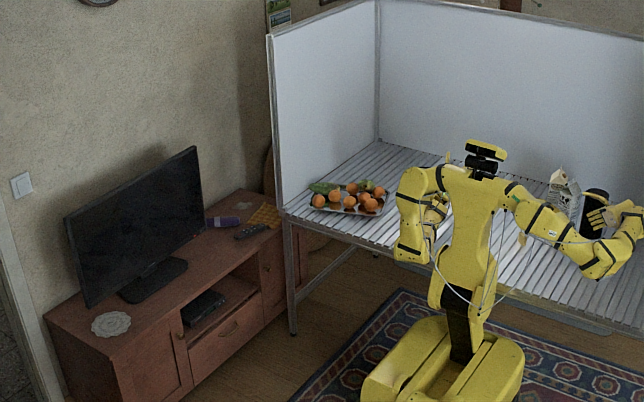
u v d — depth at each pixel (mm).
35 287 2728
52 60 2510
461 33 3167
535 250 2754
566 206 2742
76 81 2634
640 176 2935
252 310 3311
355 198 3183
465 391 2575
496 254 2764
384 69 3508
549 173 3212
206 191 3487
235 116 3516
